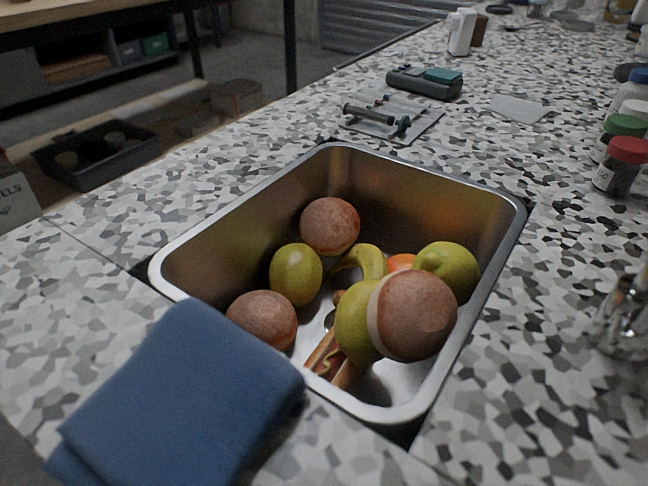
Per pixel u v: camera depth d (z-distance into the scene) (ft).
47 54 10.635
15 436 3.876
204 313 1.035
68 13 3.928
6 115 9.132
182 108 7.468
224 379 0.905
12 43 3.799
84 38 10.896
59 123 9.071
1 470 3.646
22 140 8.437
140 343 0.995
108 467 0.802
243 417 0.861
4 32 3.581
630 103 1.895
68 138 5.814
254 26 15.160
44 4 3.867
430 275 1.277
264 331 1.571
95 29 4.350
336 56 13.088
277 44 14.025
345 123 2.109
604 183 1.651
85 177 5.220
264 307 1.629
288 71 7.300
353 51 13.148
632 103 1.896
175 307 1.041
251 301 1.644
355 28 12.770
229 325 1.020
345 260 1.916
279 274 1.753
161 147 6.325
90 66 10.339
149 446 0.824
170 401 0.898
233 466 0.815
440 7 11.120
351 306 1.393
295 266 1.754
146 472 0.792
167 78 11.334
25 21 3.671
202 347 0.958
